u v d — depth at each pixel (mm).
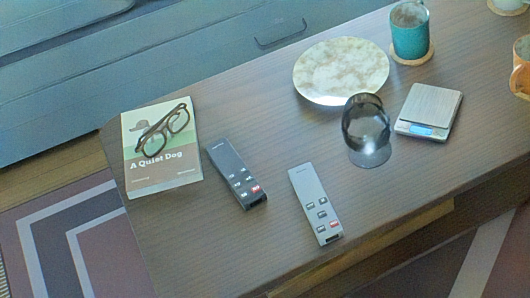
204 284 1417
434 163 1585
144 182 1553
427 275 1882
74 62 2027
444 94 1688
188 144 1616
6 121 2025
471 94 1711
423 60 1782
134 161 1591
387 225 1497
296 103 1713
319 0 2309
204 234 1490
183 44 2161
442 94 1688
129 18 2052
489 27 1857
